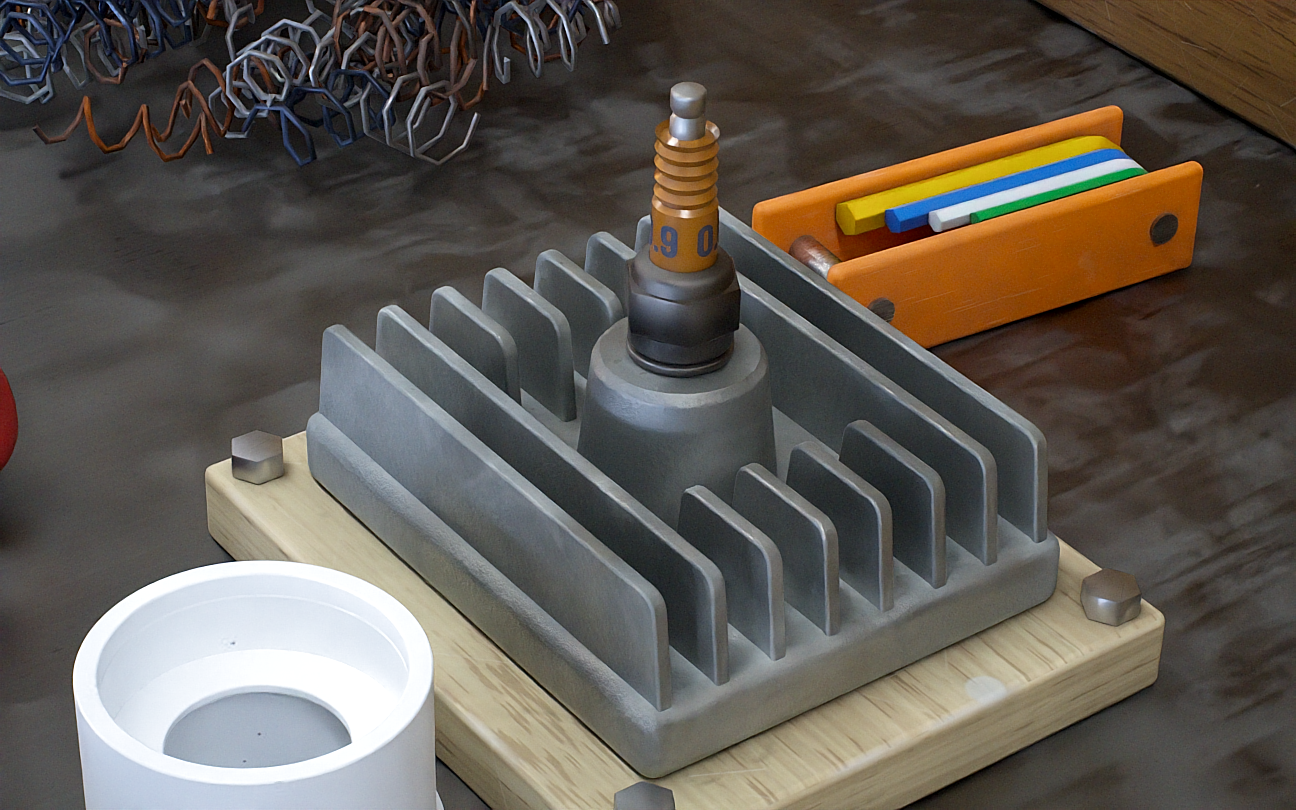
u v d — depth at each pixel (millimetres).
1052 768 618
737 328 616
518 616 603
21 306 748
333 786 545
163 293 754
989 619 621
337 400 645
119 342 736
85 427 707
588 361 663
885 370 646
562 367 647
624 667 582
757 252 671
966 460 611
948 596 611
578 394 661
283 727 598
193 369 727
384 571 636
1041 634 624
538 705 603
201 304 751
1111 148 775
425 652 570
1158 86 854
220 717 594
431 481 622
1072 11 879
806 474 610
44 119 823
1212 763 620
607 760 590
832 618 595
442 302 652
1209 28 836
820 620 597
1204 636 654
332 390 646
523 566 602
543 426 612
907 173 755
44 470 693
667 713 578
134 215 784
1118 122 783
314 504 654
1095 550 678
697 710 581
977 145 765
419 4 805
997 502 629
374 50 842
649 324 611
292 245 774
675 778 586
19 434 704
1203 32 838
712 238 606
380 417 632
